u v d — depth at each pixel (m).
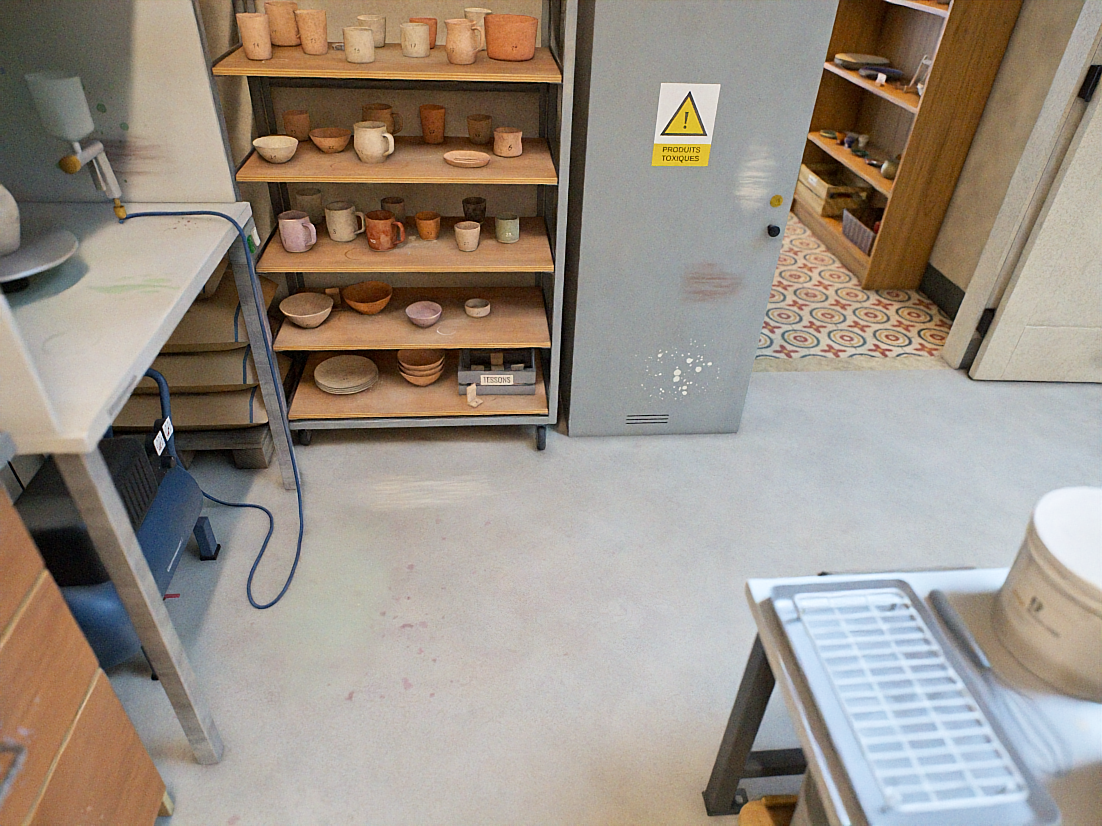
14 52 1.464
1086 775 0.880
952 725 0.926
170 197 1.659
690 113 1.828
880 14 3.653
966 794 0.854
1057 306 2.616
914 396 2.688
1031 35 2.708
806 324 3.115
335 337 2.081
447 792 1.449
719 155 1.898
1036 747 0.907
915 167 3.085
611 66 1.747
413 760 1.500
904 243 3.292
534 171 1.861
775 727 1.591
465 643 1.736
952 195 3.180
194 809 1.405
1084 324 2.663
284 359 2.409
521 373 2.250
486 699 1.619
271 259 1.931
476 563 1.943
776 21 1.721
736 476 2.277
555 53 1.976
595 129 1.831
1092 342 2.695
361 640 1.732
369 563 1.928
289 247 1.957
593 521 2.090
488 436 2.394
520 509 2.119
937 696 0.959
